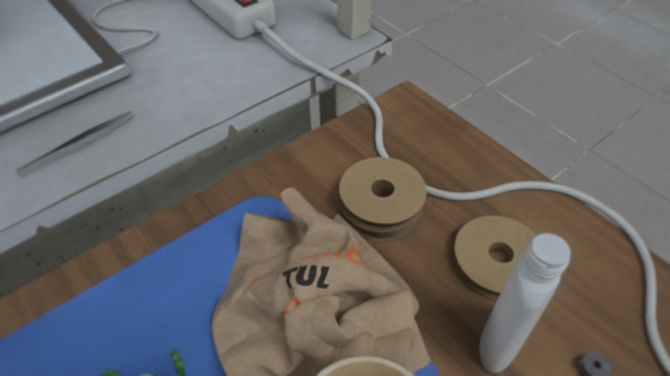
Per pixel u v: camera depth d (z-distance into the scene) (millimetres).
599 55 1939
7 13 611
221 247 452
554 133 1652
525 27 2068
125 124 508
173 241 457
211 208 487
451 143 544
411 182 469
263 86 546
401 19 2111
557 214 480
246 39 606
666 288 426
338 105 662
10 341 394
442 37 2021
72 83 519
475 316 411
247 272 419
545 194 496
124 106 526
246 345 368
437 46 1980
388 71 1875
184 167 617
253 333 378
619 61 1913
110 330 400
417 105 585
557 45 1984
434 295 424
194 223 475
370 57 595
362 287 364
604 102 1754
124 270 437
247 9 584
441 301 421
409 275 437
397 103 587
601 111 1723
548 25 2078
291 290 351
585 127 1670
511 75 1857
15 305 420
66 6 621
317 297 351
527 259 303
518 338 331
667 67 1888
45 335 398
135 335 398
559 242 297
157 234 467
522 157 1581
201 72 563
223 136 520
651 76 1851
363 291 368
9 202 442
